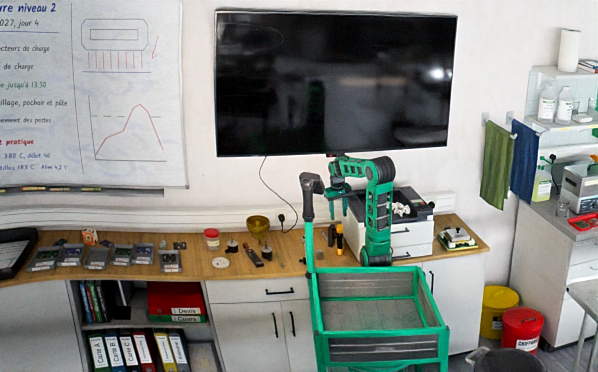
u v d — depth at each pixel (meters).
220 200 2.668
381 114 2.949
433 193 3.271
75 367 1.960
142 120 2.385
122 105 2.318
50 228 2.156
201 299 2.380
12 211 2.013
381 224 2.354
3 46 1.926
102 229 2.320
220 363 2.354
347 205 2.696
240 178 2.709
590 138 3.785
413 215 2.805
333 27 2.740
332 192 2.598
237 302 2.374
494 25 3.280
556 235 3.194
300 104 2.724
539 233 3.342
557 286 3.174
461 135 3.309
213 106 2.583
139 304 2.273
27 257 1.912
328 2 2.791
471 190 3.414
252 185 2.748
